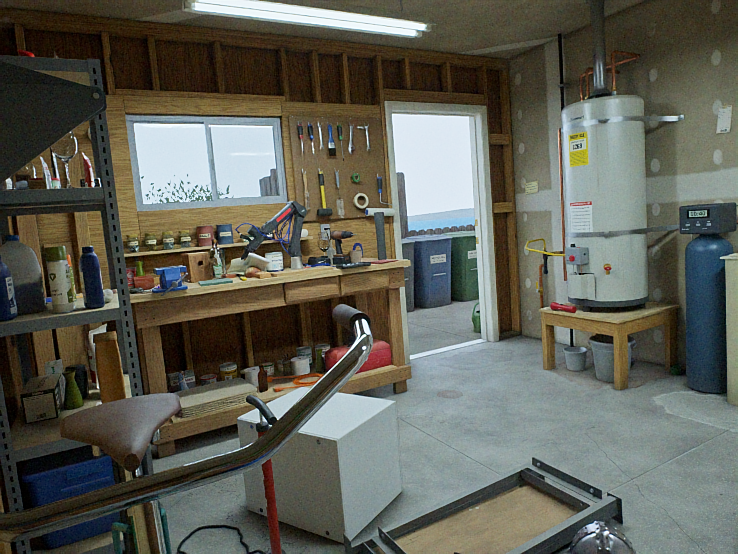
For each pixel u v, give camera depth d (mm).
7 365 2172
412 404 3240
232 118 3433
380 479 2068
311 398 511
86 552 1790
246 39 3397
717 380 2979
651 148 3483
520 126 4487
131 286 3041
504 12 3423
